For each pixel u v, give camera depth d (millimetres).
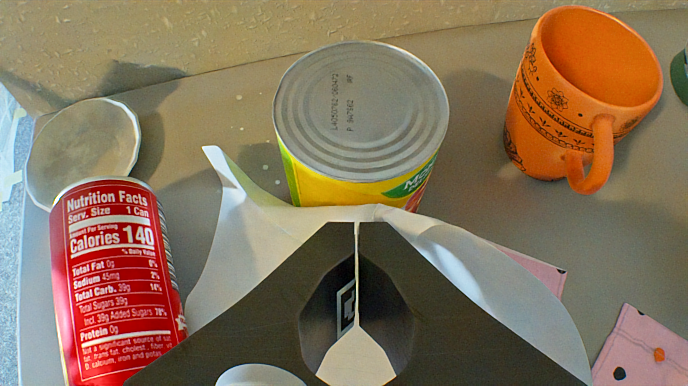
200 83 325
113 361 170
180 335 201
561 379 72
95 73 305
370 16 329
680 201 277
